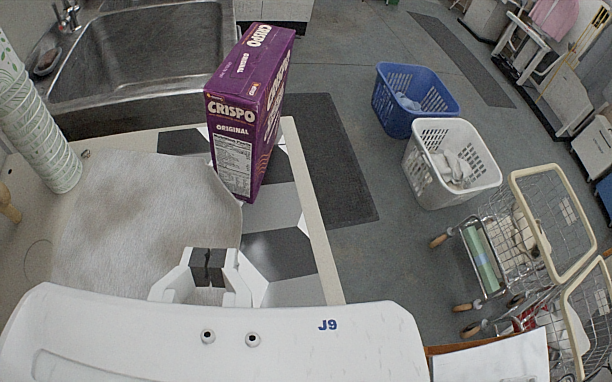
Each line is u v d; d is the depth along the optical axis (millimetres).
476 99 2409
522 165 2032
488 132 2154
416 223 1518
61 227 347
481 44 3387
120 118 560
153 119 599
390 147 1794
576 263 755
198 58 934
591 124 2037
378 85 1803
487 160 1527
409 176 1641
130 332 91
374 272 1323
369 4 3160
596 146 2009
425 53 2679
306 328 106
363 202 1523
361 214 1481
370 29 2712
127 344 86
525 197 1826
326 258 415
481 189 1340
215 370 85
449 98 1778
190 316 104
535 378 399
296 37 2321
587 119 2194
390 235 1449
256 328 104
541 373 454
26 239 315
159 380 77
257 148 325
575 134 2465
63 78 525
